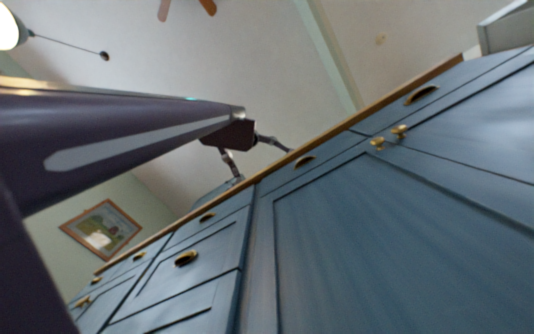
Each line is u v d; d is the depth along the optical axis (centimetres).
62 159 12.3
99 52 196.8
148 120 20.8
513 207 18.2
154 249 81.0
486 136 27.9
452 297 16.0
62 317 8.4
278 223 41.6
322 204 37.8
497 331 13.3
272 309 24.4
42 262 7.3
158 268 61.6
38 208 11.8
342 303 20.7
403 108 51.2
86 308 70.0
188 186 262.9
